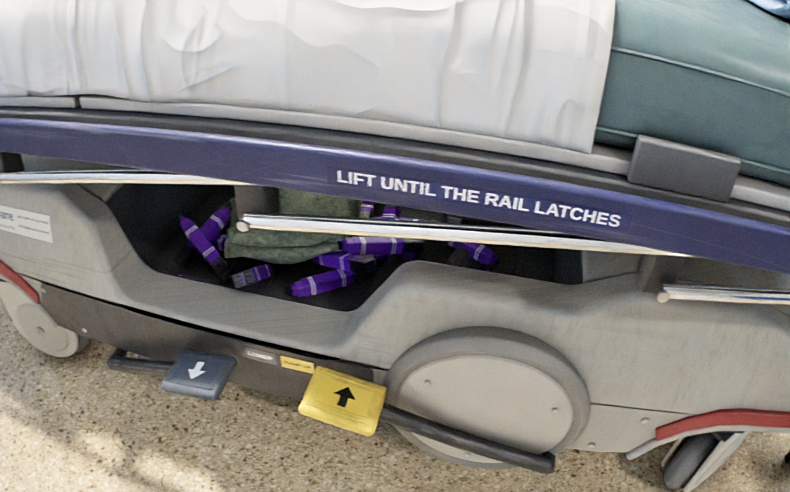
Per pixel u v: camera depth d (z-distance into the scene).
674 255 0.429
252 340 0.740
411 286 0.665
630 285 0.622
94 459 0.832
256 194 0.511
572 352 0.649
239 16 0.456
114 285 0.769
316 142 0.501
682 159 0.427
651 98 0.421
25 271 0.806
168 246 0.988
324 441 0.915
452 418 0.726
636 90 0.421
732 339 0.599
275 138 0.507
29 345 1.021
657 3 0.425
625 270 0.650
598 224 0.421
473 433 0.736
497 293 0.654
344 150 0.441
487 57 0.432
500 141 0.473
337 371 0.716
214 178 0.482
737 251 0.402
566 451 0.905
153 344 0.809
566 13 0.402
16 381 0.939
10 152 0.527
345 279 0.909
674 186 0.443
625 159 0.456
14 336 1.035
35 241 0.775
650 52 0.401
